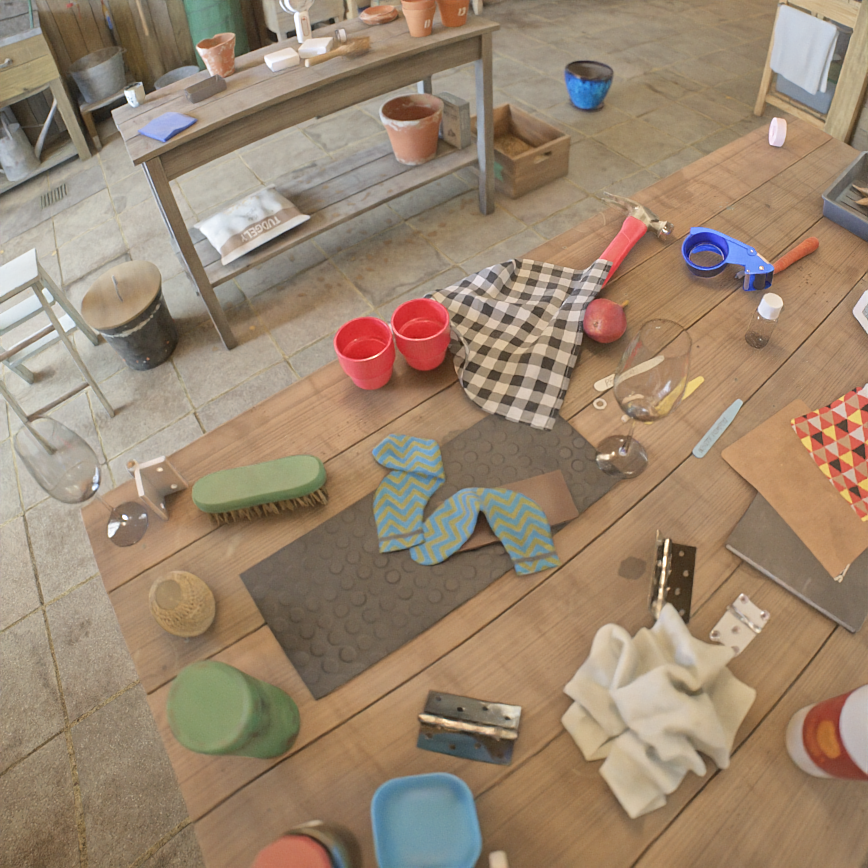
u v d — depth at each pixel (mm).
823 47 2453
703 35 3983
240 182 2641
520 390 834
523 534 678
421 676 569
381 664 578
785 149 1313
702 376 853
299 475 690
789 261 1004
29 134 2978
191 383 1829
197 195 2586
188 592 558
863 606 584
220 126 1457
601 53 3636
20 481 1521
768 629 590
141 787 999
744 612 605
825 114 2809
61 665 1160
